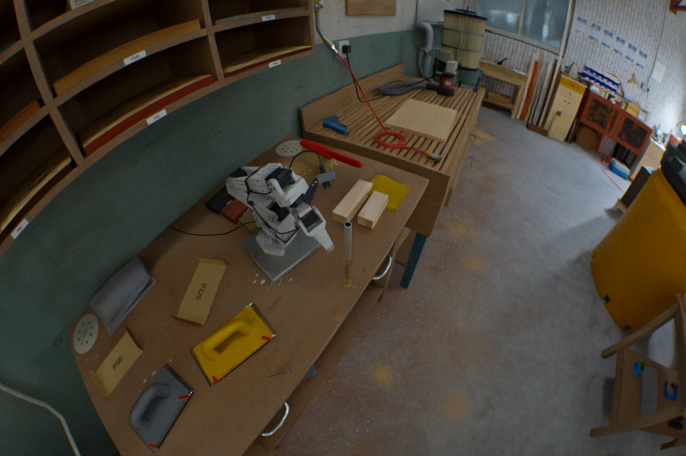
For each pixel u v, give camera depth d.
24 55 0.109
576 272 1.370
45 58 0.196
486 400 0.945
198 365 0.401
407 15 1.432
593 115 2.265
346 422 0.955
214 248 0.621
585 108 2.300
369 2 1.004
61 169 0.221
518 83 2.818
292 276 0.560
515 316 1.236
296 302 0.515
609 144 2.504
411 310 1.341
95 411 0.501
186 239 0.646
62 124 0.201
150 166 0.565
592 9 1.452
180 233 0.663
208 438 0.315
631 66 1.507
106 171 0.453
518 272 1.441
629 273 0.928
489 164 2.308
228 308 0.505
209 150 0.723
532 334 1.139
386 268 0.680
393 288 1.445
